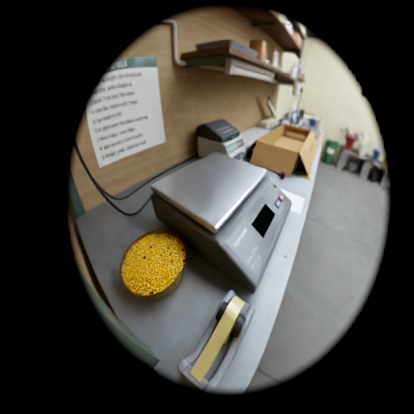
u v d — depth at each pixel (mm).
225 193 374
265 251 328
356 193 2364
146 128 568
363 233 1646
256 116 1425
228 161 524
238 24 796
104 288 281
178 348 225
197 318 265
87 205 452
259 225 361
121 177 540
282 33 1019
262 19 815
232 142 741
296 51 1448
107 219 437
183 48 578
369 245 1498
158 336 235
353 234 1635
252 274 285
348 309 1004
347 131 3007
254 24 887
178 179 414
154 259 297
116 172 518
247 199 402
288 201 474
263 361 804
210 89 802
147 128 572
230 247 295
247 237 327
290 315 1013
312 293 1133
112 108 436
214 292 304
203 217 305
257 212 383
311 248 1480
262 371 760
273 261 366
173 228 390
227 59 556
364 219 1849
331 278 1226
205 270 340
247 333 250
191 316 267
